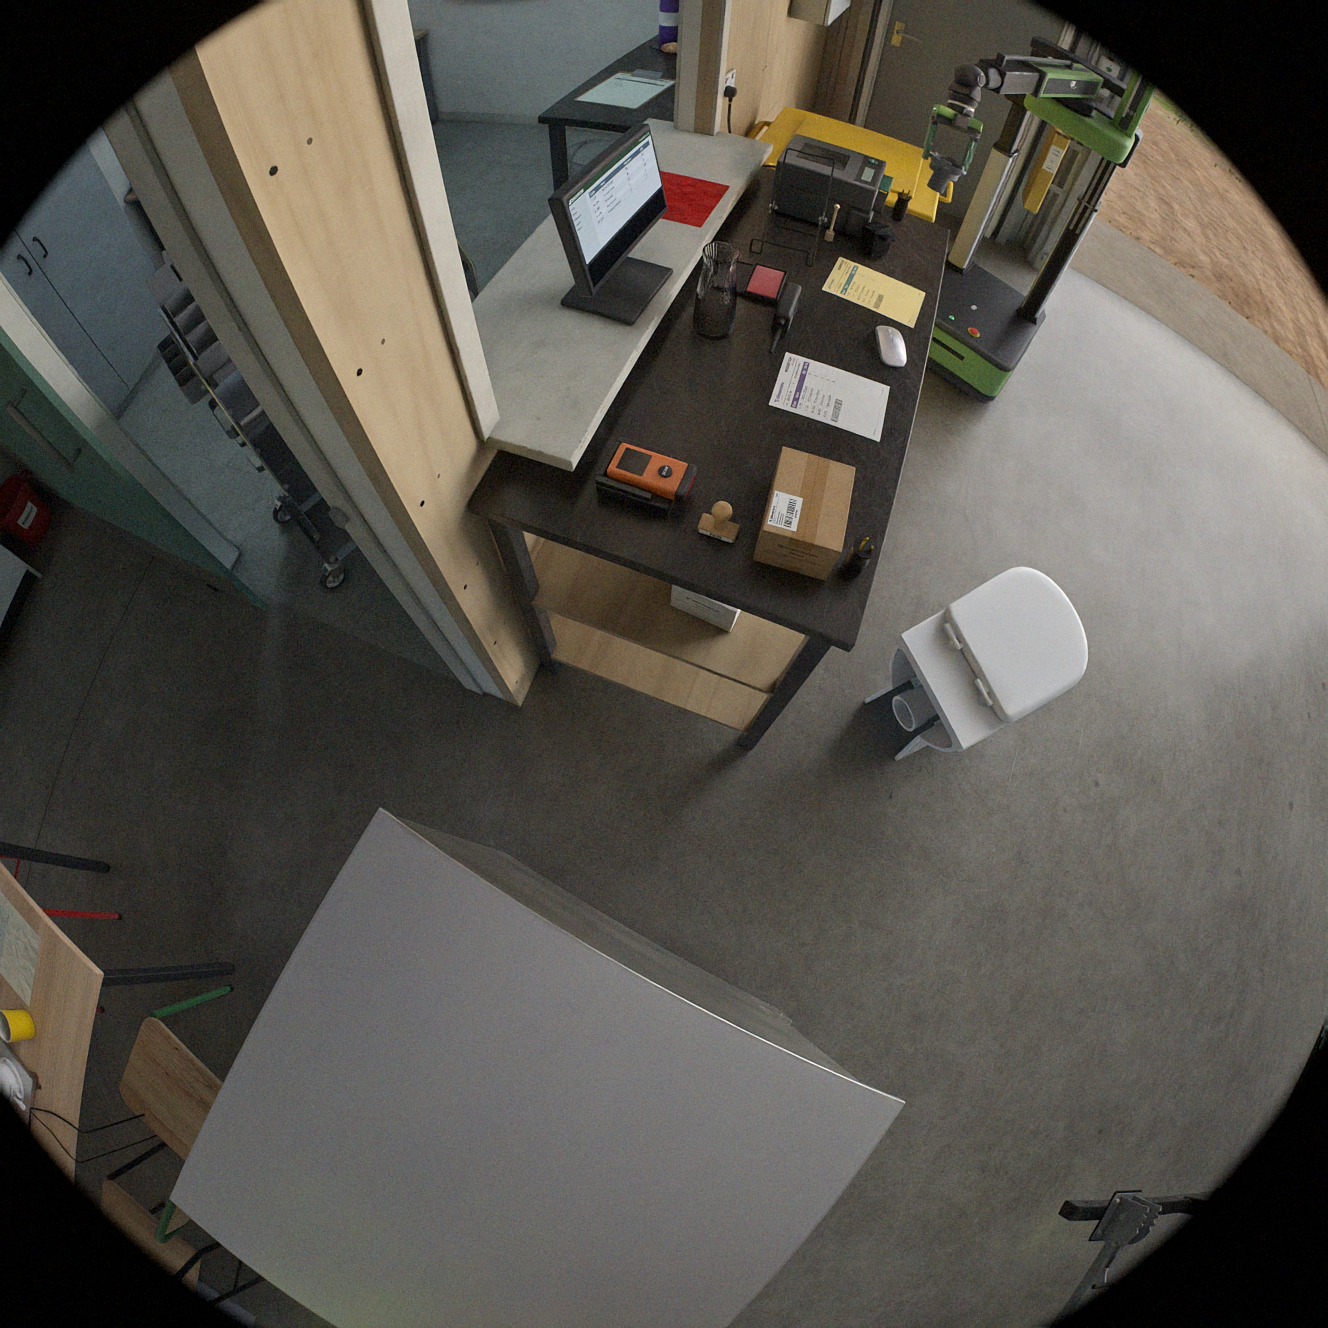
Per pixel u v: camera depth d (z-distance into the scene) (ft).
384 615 6.713
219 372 3.877
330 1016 2.574
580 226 3.003
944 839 6.116
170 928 5.632
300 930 5.736
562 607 4.923
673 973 3.685
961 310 7.125
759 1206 2.339
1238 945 5.604
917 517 7.164
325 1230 2.191
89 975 3.277
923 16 5.670
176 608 6.724
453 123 9.931
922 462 7.397
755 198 4.649
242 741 6.283
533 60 8.285
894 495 3.755
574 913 3.962
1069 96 3.553
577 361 3.689
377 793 6.175
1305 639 6.900
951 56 6.168
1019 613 5.270
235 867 5.886
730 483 3.747
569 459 3.475
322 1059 2.504
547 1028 2.607
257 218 1.419
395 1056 2.535
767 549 3.453
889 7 5.705
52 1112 2.822
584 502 3.695
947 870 6.024
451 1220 2.276
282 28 0.966
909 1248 4.734
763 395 3.950
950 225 9.047
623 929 5.038
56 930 3.367
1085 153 6.356
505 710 6.444
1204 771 6.300
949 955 5.770
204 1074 3.926
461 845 3.780
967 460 7.439
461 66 8.587
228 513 7.097
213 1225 2.104
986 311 7.158
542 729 6.396
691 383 3.966
